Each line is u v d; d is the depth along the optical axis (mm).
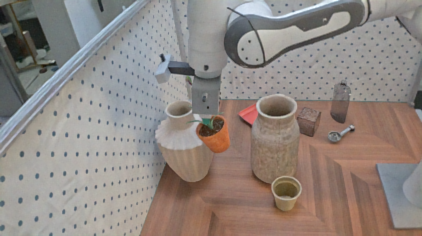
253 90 1386
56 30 1020
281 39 488
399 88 1229
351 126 1157
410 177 875
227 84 1391
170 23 1166
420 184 812
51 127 525
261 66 529
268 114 968
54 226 526
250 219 919
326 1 476
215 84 635
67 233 565
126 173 831
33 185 476
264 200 969
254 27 475
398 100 1269
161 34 1074
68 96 573
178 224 935
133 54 858
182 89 1355
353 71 1226
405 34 1071
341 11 466
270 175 960
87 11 1096
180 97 1328
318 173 1026
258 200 972
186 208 982
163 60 673
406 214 825
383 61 1166
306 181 1007
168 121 973
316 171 1035
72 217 584
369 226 834
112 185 753
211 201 993
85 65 627
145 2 885
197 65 621
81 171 620
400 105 1257
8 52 2262
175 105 954
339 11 466
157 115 1061
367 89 1267
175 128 925
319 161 1069
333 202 924
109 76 730
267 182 994
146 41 945
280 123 846
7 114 1633
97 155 683
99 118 690
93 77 660
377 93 1269
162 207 995
